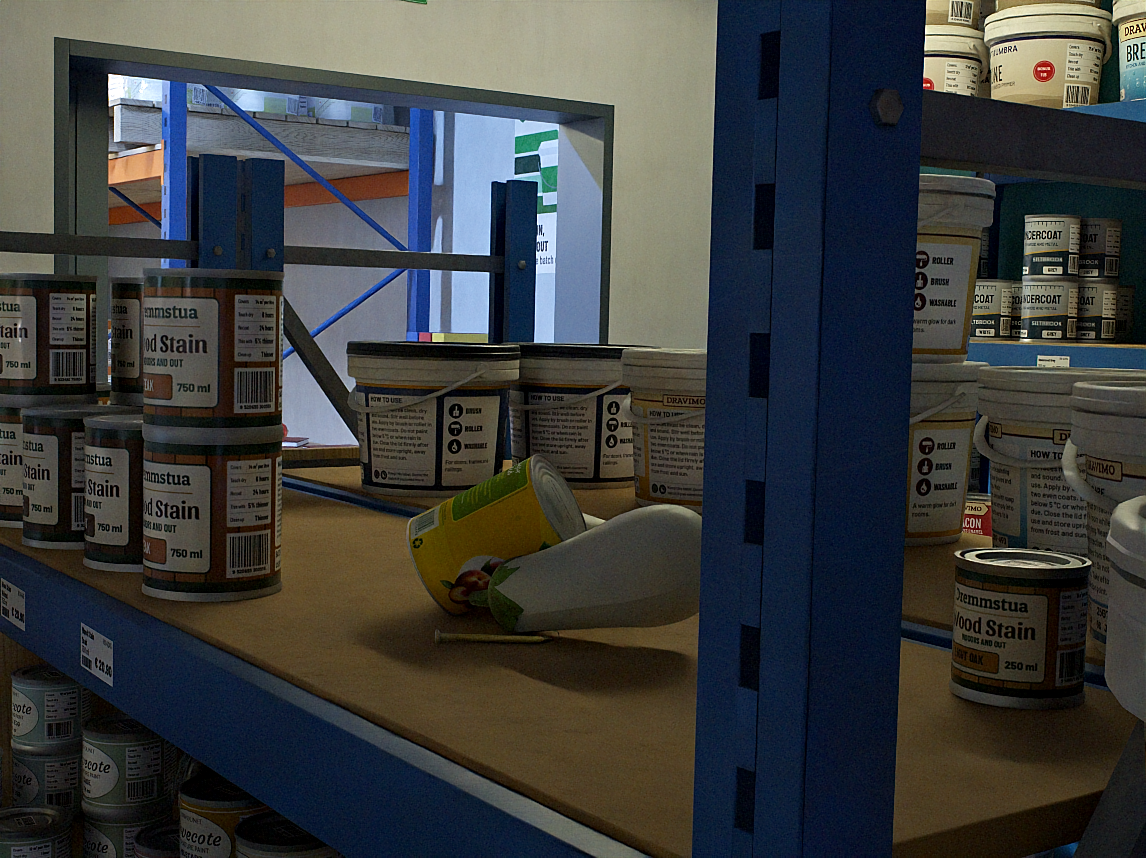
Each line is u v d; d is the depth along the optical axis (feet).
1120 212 11.246
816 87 1.632
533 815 2.170
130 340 4.918
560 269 13.112
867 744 1.731
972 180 4.702
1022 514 4.223
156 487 3.636
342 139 18.427
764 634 1.717
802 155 1.651
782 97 1.675
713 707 1.792
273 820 4.266
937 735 2.593
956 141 1.822
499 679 2.916
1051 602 2.767
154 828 4.944
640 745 2.490
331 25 11.110
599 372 6.060
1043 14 9.483
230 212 6.433
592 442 6.125
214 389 3.586
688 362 5.383
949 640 3.460
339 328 21.448
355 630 3.330
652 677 2.962
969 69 10.335
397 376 5.667
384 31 11.356
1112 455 3.175
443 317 19.138
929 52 10.258
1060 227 9.347
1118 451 3.117
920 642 3.411
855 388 1.679
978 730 2.632
